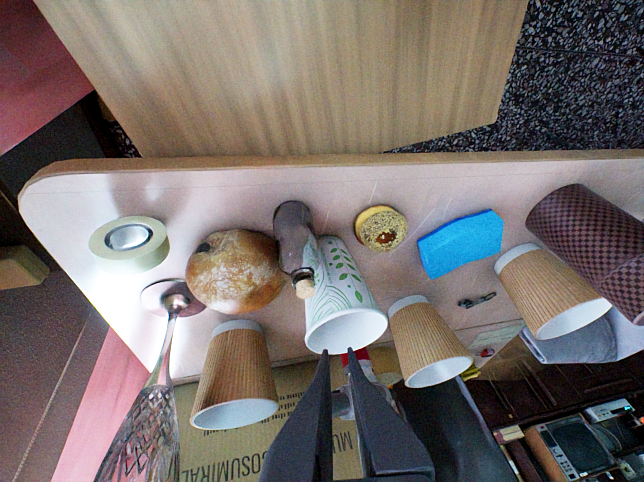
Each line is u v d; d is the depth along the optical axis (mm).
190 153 265
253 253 264
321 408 126
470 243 343
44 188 219
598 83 1117
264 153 280
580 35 972
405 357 396
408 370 386
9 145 308
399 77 258
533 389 2623
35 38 413
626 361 2947
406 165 278
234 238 269
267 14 207
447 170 293
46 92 388
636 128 1326
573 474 2213
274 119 260
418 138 306
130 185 232
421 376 437
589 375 2797
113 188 231
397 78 258
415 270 406
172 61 215
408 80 262
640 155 349
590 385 2723
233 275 256
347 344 289
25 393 517
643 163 353
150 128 243
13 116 330
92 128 790
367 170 272
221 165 243
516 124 1167
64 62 447
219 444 433
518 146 1249
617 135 1331
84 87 457
